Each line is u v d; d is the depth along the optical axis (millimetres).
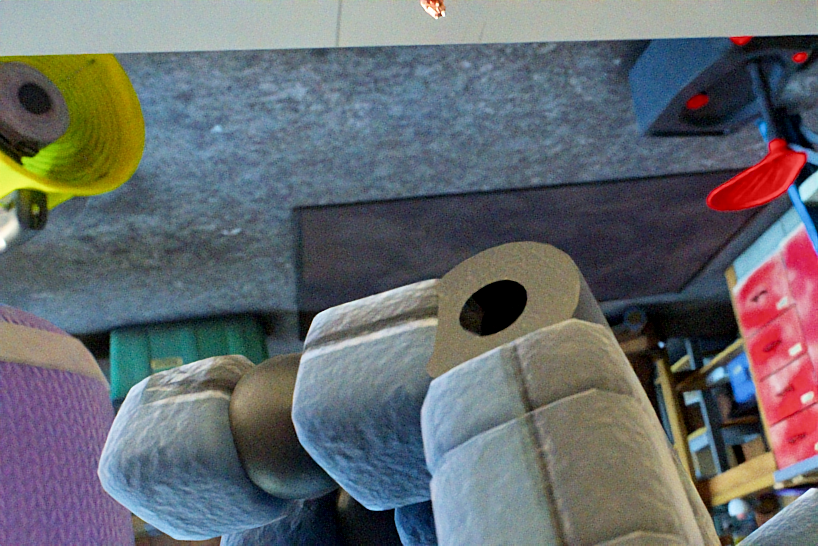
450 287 93
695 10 320
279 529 109
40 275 2848
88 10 257
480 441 78
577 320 85
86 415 594
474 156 2725
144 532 4747
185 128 2270
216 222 2768
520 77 2377
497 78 2358
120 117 1777
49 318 3167
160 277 3048
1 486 525
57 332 607
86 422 592
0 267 2743
